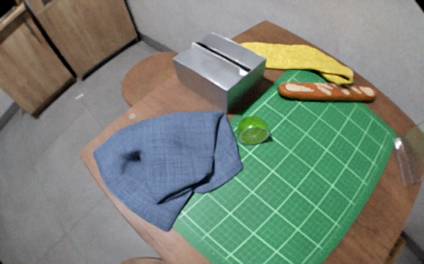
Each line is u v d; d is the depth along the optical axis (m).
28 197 1.020
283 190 0.337
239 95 0.391
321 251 0.285
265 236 0.306
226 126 0.384
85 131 1.207
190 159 0.341
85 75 1.418
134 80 0.764
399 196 0.307
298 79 0.435
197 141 0.369
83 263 0.853
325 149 0.363
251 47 0.479
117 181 0.360
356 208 0.309
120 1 1.129
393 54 0.369
